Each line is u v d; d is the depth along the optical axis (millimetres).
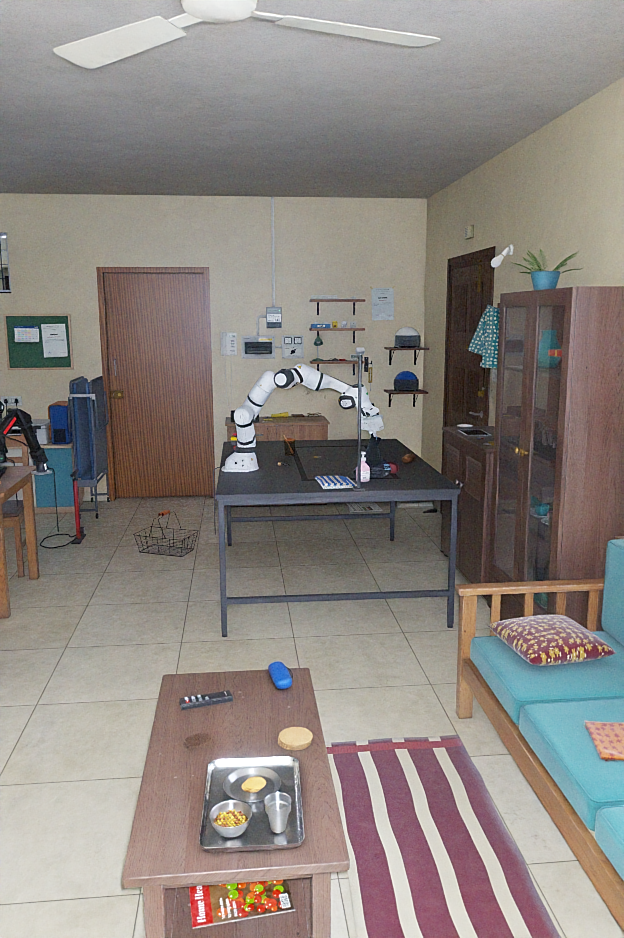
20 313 6768
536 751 2449
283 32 2887
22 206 6604
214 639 4066
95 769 2898
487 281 5338
